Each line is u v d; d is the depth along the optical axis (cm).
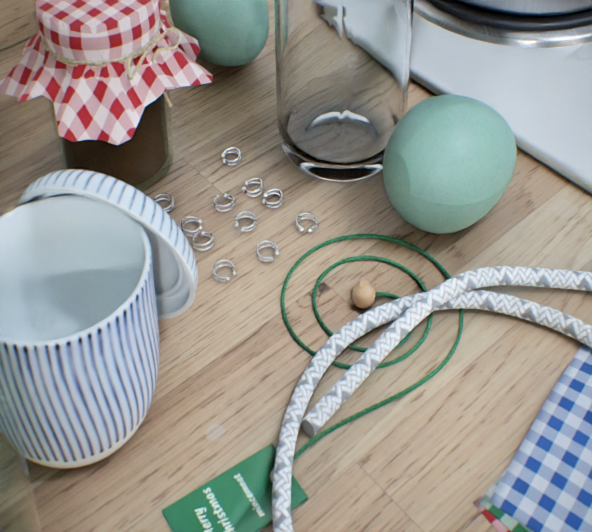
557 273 48.4
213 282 49.8
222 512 40.1
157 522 40.0
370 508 40.3
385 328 47.3
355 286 47.9
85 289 45.2
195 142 58.2
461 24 64.5
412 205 49.0
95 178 41.1
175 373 45.6
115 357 38.5
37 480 41.6
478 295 47.4
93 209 42.7
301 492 40.7
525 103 58.8
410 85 62.0
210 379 45.3
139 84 50.9
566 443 42.2
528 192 54.3
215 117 59.9
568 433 42.5
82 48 49.4
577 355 45.8
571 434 42.5
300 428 43.2
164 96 52.3
